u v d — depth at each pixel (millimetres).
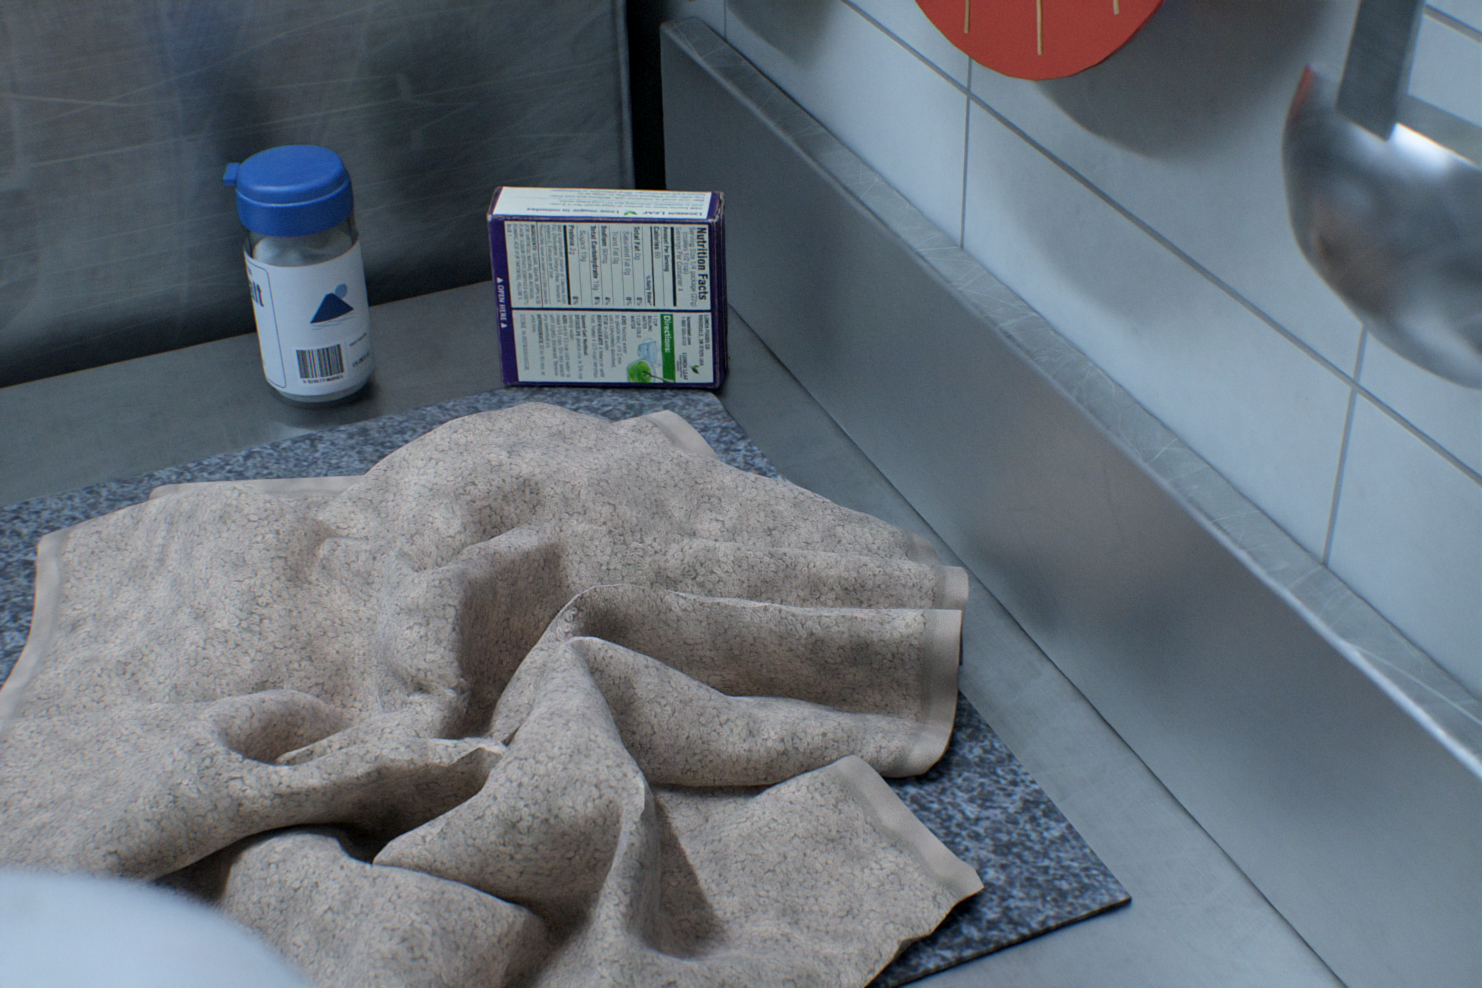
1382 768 525
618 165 925
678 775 619
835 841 595
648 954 523
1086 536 639
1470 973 512
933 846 598
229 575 653
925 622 626
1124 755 646
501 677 656
